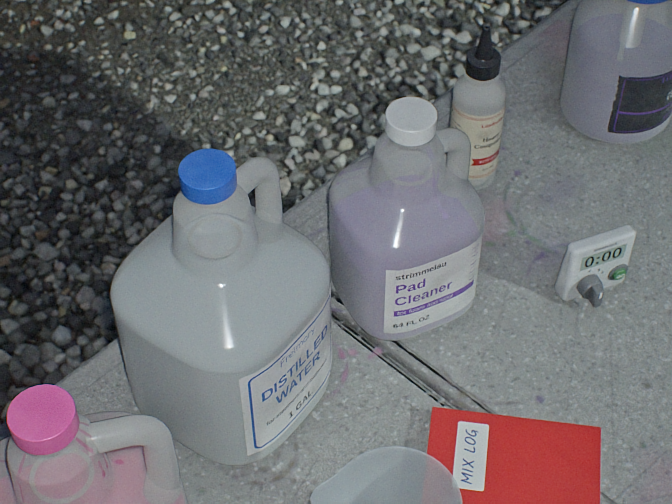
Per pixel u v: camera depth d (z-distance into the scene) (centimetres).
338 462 109.9
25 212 231.6
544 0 271.4
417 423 112.5
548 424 110.8
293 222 128.5
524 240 126.7
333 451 110.7
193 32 264.0
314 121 246.1
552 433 110.2
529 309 120.9
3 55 259.9
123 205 233.3
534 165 133.6
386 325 116.1
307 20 266.0
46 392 80.7
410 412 113.3
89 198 233.8
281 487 108.3
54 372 207.4
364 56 258.3
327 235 127.3
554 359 117.0
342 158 239.4
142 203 232.1
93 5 270.6
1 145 242.7
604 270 119.9
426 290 113.5
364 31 264.0
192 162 94.3
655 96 130.3
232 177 93.3
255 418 104.2
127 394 114.7
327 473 109.2
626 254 119.4
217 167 93.9
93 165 238.2
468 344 118.2
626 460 109.9
